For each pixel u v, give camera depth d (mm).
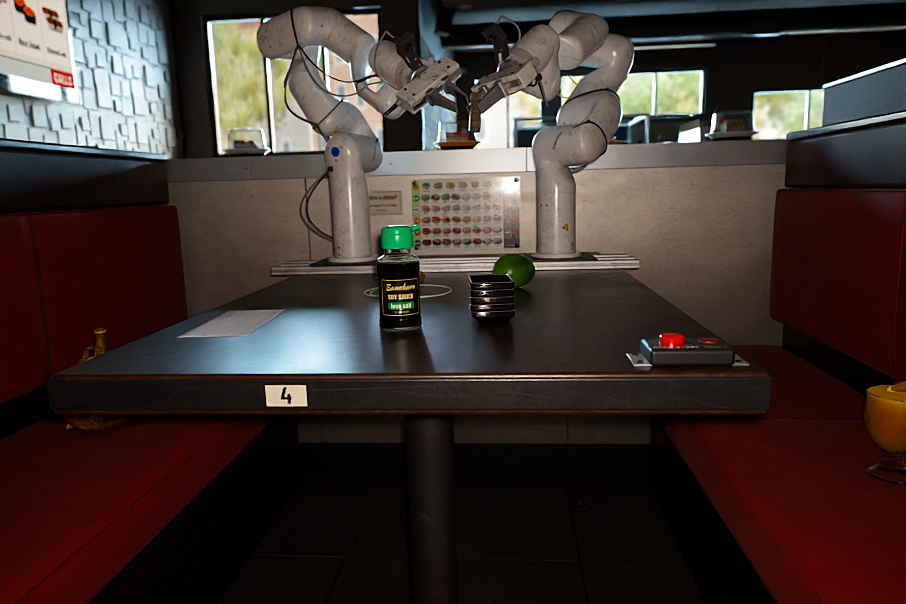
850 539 888
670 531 1809
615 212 1993
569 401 710
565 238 1598
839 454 1163
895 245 1311
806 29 7741
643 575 1607
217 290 2135
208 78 6307
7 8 4009
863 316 1430
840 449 1184
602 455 2177
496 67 10252
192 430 1382
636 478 2139
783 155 1915
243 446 1540
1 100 4095
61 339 1511
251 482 1755
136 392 749
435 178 2018
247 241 2099
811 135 1743
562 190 1577
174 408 749
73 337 1551
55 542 946
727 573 1336
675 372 700
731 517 1095
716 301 2014
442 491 1030
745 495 1055
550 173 1578
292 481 2079
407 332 931
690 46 9311
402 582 1607
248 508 1733
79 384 753
